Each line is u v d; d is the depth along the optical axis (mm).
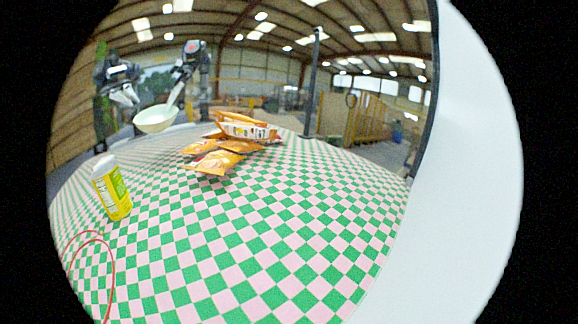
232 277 146
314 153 556
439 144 156
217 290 126
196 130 780
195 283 126
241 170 386
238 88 11092
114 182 145
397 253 139
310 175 396
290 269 166
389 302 62
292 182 356
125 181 262
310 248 198
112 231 129
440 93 200
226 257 170
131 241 136
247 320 101
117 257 99
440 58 161
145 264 118
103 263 72
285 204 283
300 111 11575
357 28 4419
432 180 141
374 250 190
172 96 354
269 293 134
